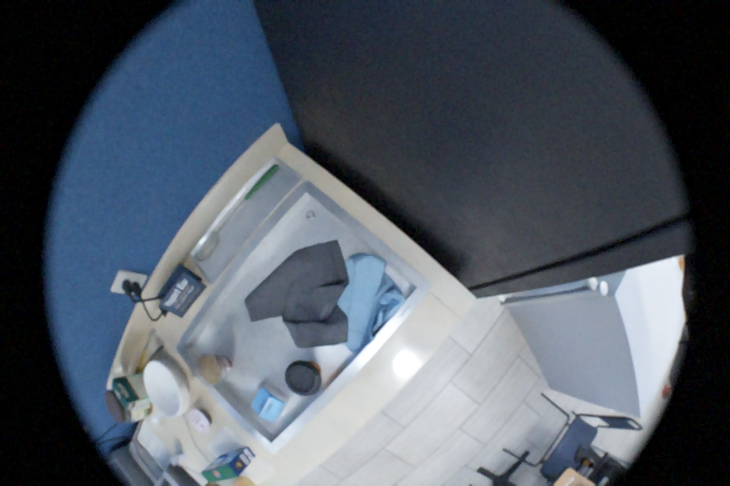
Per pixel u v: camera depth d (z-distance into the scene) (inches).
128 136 10.17
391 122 14.25
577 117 5.47
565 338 41.26
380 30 8.01
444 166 14.40
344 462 54.92
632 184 5.09
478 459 54.39
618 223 6.83
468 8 4.75
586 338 34.28
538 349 54.73
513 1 3.46
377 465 54.77
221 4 7.94
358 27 8.43
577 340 37.33
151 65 7.83
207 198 22.24
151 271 20.94
